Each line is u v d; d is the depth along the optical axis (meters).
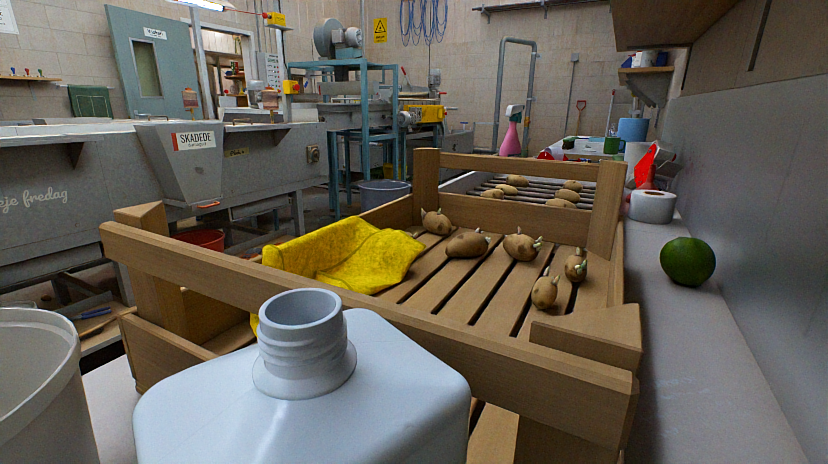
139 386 0.352
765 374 0.386
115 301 1.780
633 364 0.142
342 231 0.583
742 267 0.496
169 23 4.268
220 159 1.832
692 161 0.929
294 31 5.973
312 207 4.402
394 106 3.502
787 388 0.342
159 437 0.103
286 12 5.789
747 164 0.545
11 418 0.171
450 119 6.944
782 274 0.388
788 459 0.298
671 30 1.191
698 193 0.809
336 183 2.997
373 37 7.242
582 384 0.140
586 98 5.806
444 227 0.732
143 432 0.106
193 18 2.571
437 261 0.627
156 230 0.323
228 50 11.048
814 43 0.464
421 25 6.732
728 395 0.364
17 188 1.342
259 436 0.096
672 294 0.559
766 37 0.639
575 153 2.206
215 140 1.794
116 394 0.357
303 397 0.104
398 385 0.115
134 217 0.297
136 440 0.106
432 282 0.553
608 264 0.622
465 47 6.469
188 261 0.250
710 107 0.840
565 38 5.726
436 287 0.538
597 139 2.937
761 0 0.701
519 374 0.152
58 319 0.250
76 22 3.639
